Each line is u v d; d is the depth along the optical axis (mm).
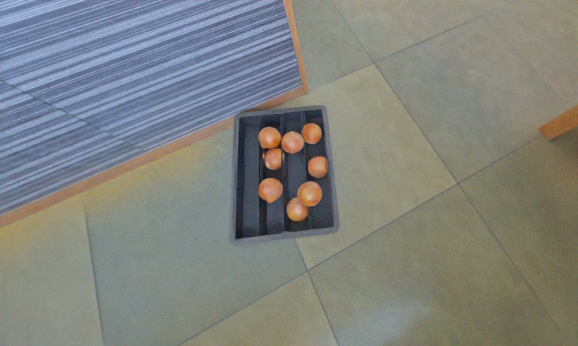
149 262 860
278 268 856
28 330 787
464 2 1325
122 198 938
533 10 1308
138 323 796
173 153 1004
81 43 538
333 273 852
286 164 954
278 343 780
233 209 846
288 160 989
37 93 579
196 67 724
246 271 852
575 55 1202
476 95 1115
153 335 785
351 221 914
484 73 1159
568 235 903
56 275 843
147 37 592
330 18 1276
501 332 795
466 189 961
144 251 872
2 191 762
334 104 1093
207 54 706
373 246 884
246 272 851
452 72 1160
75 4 480
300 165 982
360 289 835
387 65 1171
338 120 1064
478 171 987
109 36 552
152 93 727
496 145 1028
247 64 806
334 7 1304
